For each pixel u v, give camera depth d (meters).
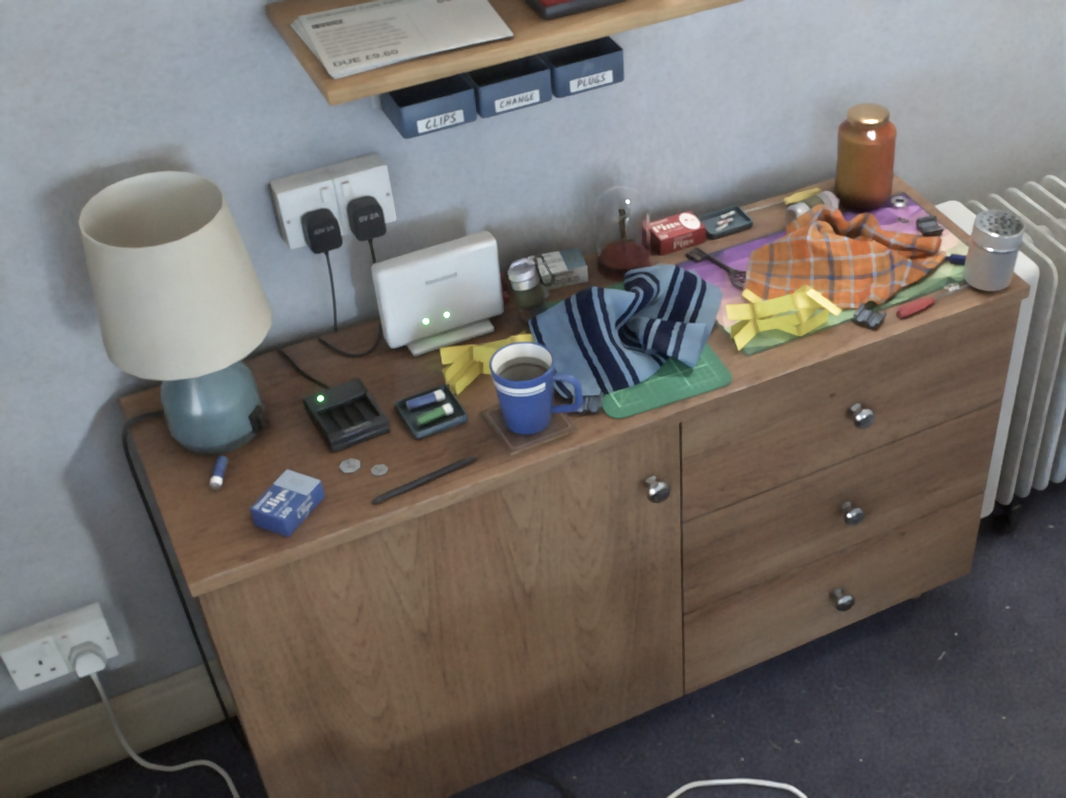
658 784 2.255
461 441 1.811
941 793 2.234
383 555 1.766
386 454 1.796
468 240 1.902
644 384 1.883
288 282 1.923
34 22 1.570
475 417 1.845
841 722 2.337
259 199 1.828
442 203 1.961
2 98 1.603
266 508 1.689
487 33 1.598
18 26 1.565
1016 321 2.078
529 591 1.938
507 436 1.809
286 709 1.855
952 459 2.216
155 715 2.284
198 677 2.284
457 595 1.875
